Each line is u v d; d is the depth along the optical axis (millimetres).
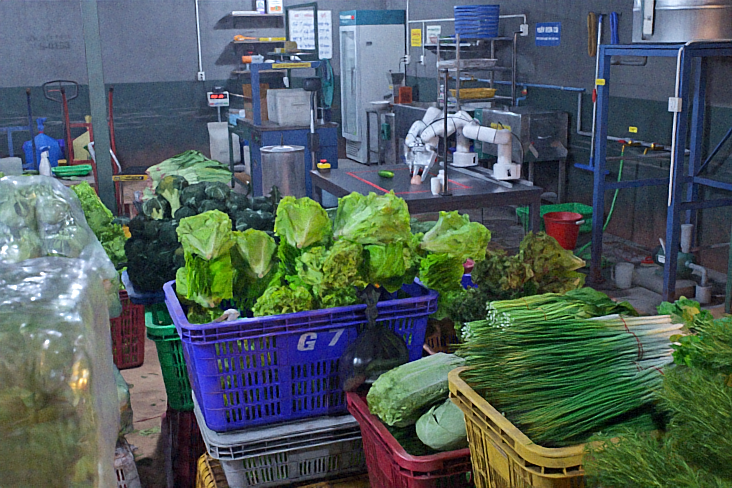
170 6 10334
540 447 1465
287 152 6211
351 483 2445
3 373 817
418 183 5013
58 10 9943
